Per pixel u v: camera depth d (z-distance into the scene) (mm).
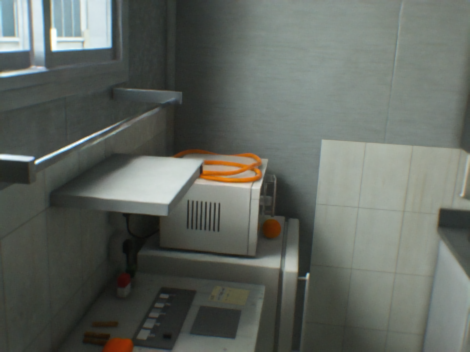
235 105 2334
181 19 2271
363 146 2302
